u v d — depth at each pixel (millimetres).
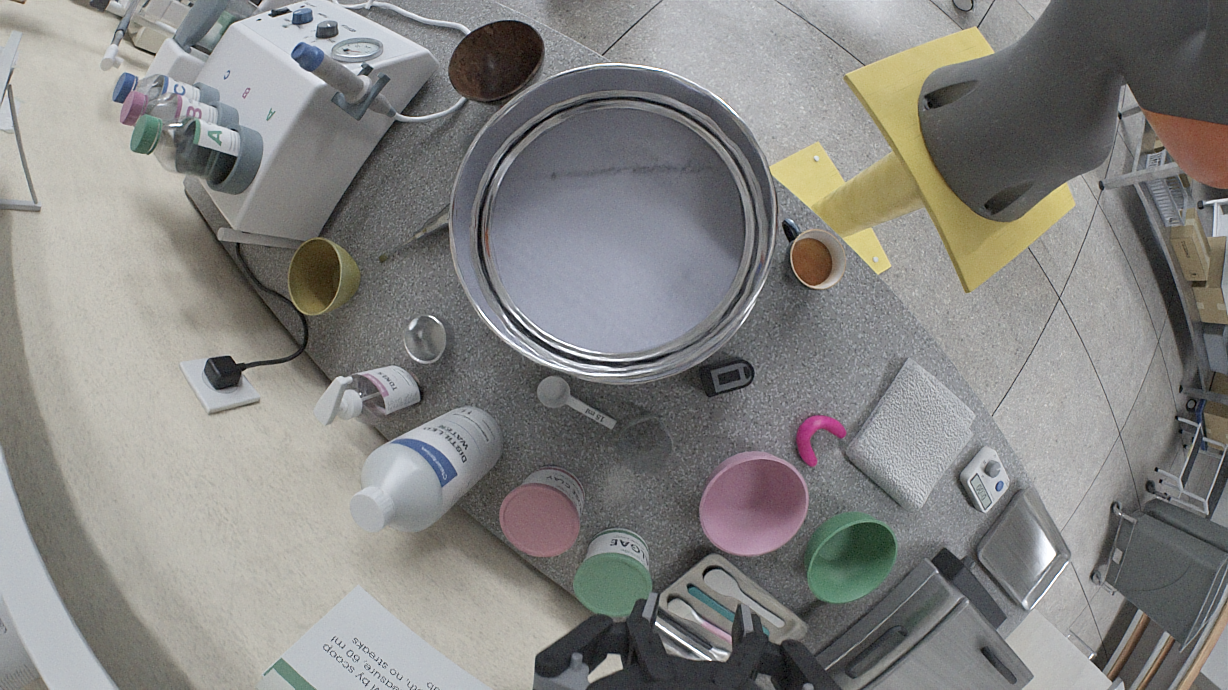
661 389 495
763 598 512
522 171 365
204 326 424
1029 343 1174
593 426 510
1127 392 1084
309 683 225
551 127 355
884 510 479
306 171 409
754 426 487
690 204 353
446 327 492
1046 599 1263
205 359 382
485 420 500
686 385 491
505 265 378
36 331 175
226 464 325
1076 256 1080
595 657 188
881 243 1227
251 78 339
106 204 351
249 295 554
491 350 513
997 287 1174
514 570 536
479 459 446
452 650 359
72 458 169
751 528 483
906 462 448
